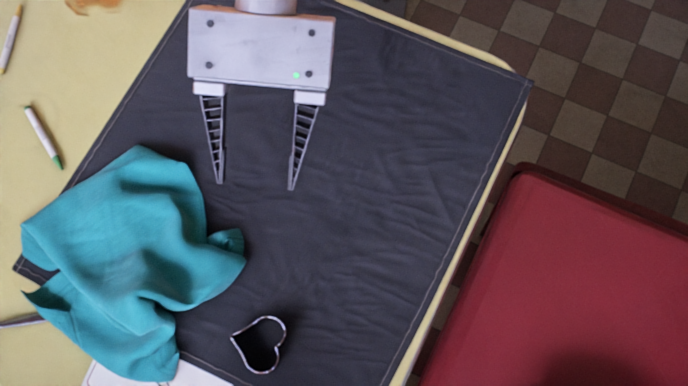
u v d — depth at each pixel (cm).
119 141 79.7
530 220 104.7
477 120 78.6
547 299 100.8
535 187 106.3
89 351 70.9
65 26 85.0
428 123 78.7
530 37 166.3
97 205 74.1
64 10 85.7
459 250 74.1
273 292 73.4
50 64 83.4
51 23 85.2
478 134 78.1
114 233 74.5
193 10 58.8
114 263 73.9
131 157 77.5
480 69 80.6
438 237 74.5
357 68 81.3
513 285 101.7
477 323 100.2
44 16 85.6
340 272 73.7
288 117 79.7
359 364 70.7
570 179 111.2
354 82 80.8
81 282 72.0
